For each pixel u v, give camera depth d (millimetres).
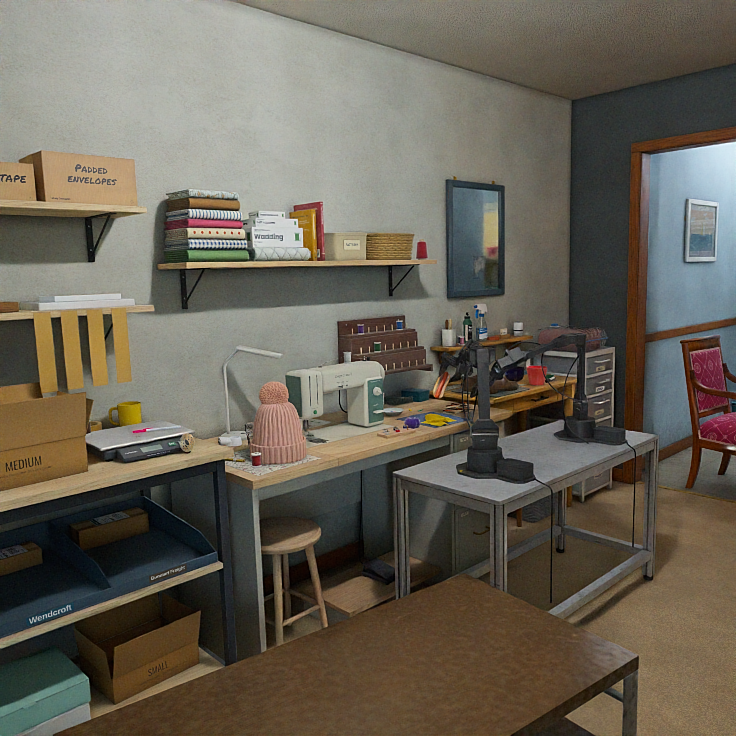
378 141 3213
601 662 1624
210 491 2362
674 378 4900
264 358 2867
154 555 2183
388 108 3240
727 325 5497
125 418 2352
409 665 1635
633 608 2765
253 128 2737
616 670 1595
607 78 3850
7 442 1724
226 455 2076
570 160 4385
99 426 2278
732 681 2263
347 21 2866
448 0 2676
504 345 4053
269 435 2299
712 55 3483
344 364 2774
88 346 2355
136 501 2453
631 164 4090
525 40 3170
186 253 2368
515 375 3732
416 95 3363
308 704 1498
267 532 2477
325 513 3178
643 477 4473
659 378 4724
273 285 2868
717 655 2416
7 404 1693
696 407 4154
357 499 3252
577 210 4396
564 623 1807
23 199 1980
